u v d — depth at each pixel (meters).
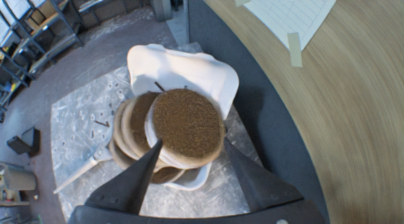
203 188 0.322
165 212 0.299
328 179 0.148
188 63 0.272
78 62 1.546
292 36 0.142
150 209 0.300
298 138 0.226
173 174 0.284
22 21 0.766
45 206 0.859
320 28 0.101
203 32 0.470
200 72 0.279
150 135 0.211
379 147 0.067
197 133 0.243
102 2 1.574
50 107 1.301
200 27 0.475
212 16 0.356
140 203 0.084
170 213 0.298
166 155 0.205
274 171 0.346
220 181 0.329
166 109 0.228
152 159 0.126
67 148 0.340
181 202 0.309
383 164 0.060
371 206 0.066
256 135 0.390
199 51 0.466
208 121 0.268
